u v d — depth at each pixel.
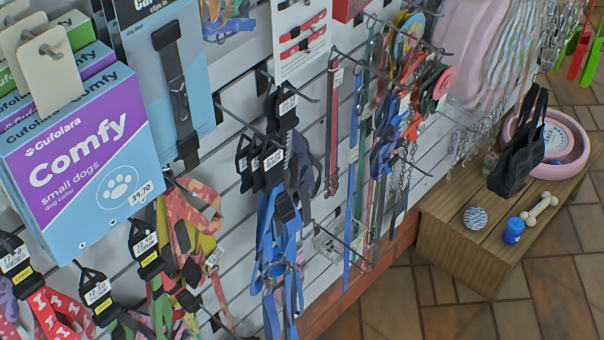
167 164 0.820
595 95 2.564
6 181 0.560
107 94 0.558
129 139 0.609
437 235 1.926
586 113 2.490
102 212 0.632
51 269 0.822
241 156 0.847
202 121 0.768
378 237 1.404
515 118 2.065
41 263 0.782
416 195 1.732
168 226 0.860
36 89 0.511
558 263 2.016
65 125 0.539
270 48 0.920
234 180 1.025
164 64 0.663
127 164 0.625
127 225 0.878
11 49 0.507
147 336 0.960
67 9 0.626
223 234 1.083
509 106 1.990
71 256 0.628
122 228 0.873
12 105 0.532
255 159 0.853
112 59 0.583
